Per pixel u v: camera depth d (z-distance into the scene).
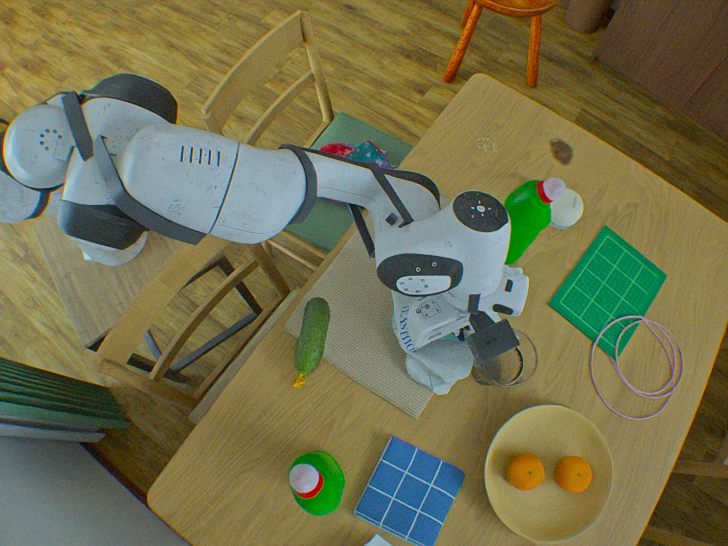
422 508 0.743
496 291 0.650
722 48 1.555
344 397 0.814
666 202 0.975
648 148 1.884
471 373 0.834
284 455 0.776
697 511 1.367
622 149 1.874
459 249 0.559
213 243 0.879
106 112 0.470
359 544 0.728
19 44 2.053
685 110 1.952
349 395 0.815
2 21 2.129
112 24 2.085
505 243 0.563
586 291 0.892
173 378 1.405
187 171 0.438
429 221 0.569
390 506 0.742
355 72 1.970
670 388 0.829
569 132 1.032
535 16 1.634
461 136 1.015
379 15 2.108
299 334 0.848
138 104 0.479
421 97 1.929
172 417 1.452
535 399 0.819
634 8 1.675
